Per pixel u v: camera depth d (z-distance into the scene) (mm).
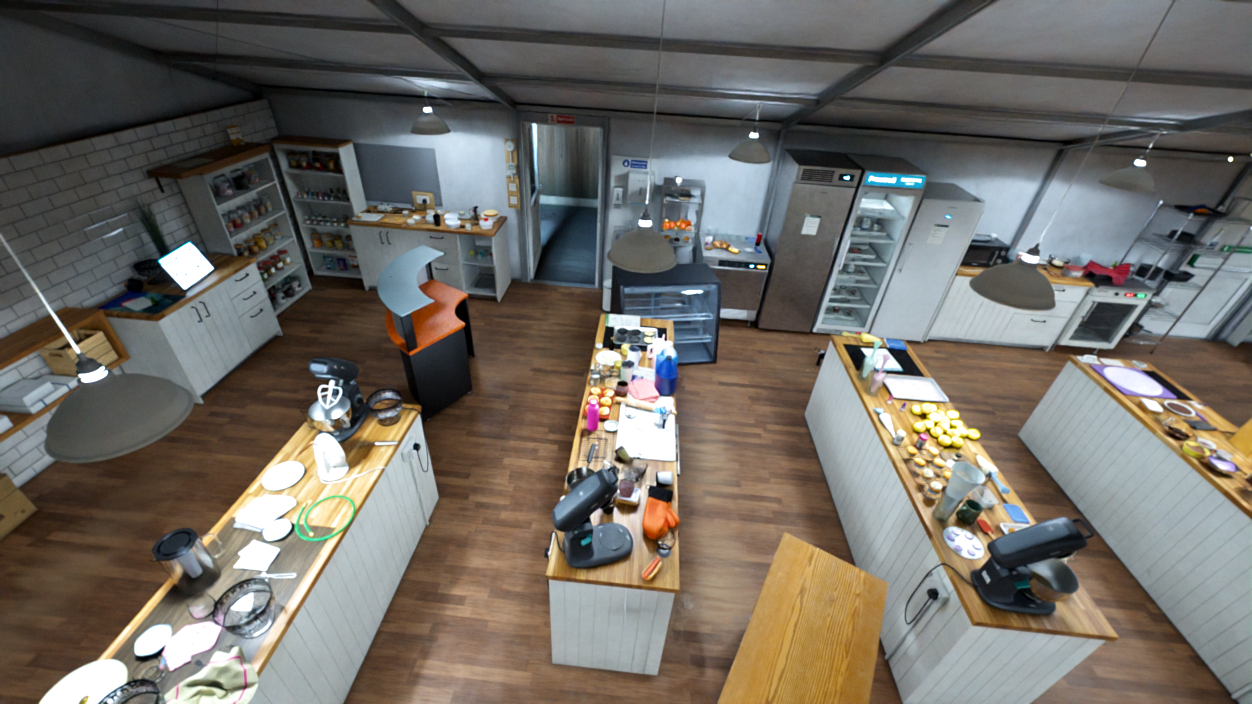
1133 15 2371
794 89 4158
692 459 4287
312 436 3041
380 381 4930
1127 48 2757
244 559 2347
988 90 3717
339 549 2522
